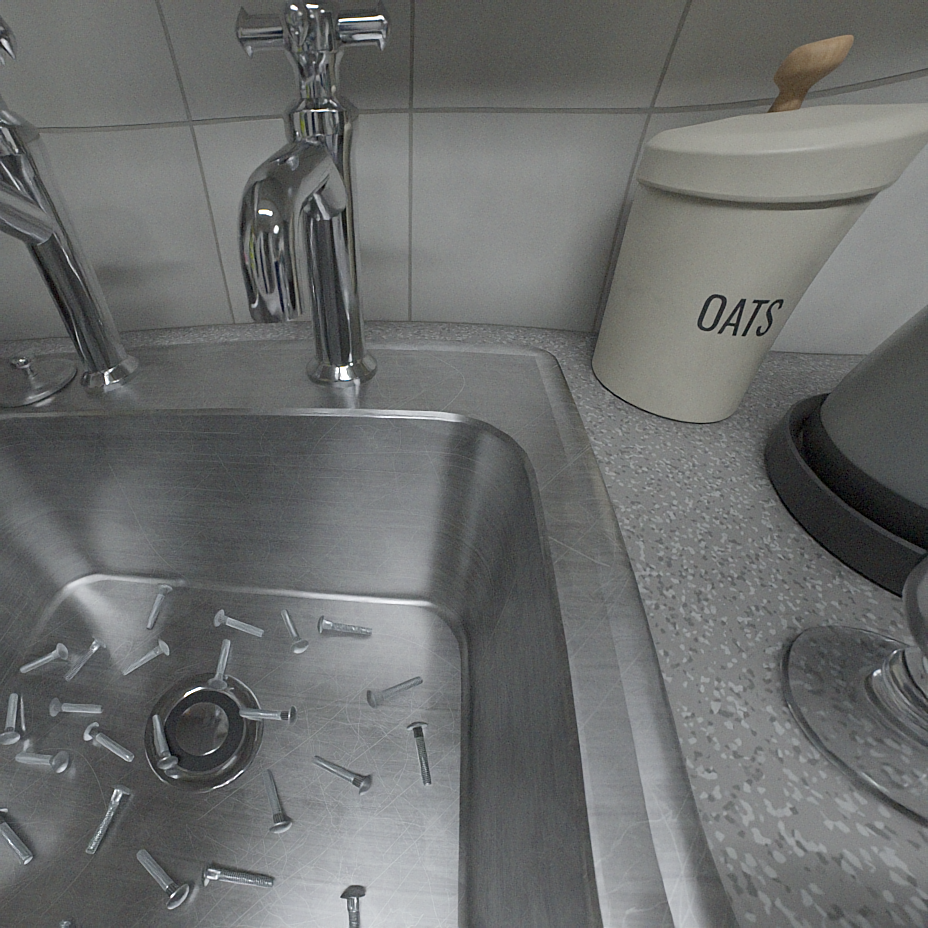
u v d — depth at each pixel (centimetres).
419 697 32.4
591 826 12.0
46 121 27.0
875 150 16.3
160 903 23.2
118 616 37.3
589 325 34.6
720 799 12.4
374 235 31.3
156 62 24.5
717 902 10.5
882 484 17.4
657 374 25.1
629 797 12.5
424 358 31.3
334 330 26.6
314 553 35.6
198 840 25.6
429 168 27.7
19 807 26.5
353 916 22.2
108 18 23.5
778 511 20.9
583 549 19.4
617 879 11.0
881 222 27.1
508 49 22.9
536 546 20.7
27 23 24.1
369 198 29.4
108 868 24.3
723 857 11.4
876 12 21.8
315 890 23.8
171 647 35.3
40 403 29.8
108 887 23.7
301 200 14.7
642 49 22.5
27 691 32.2
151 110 26.1
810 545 19.3
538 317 34.7
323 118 18.4
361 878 24.3
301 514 32.9
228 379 30.2
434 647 35.2
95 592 39.1
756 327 21.4
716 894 10.6
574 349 32.9
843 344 32.7
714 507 21.2
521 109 24.7
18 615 34.3
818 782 12.6
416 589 37.4
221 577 38.9
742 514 20.9
